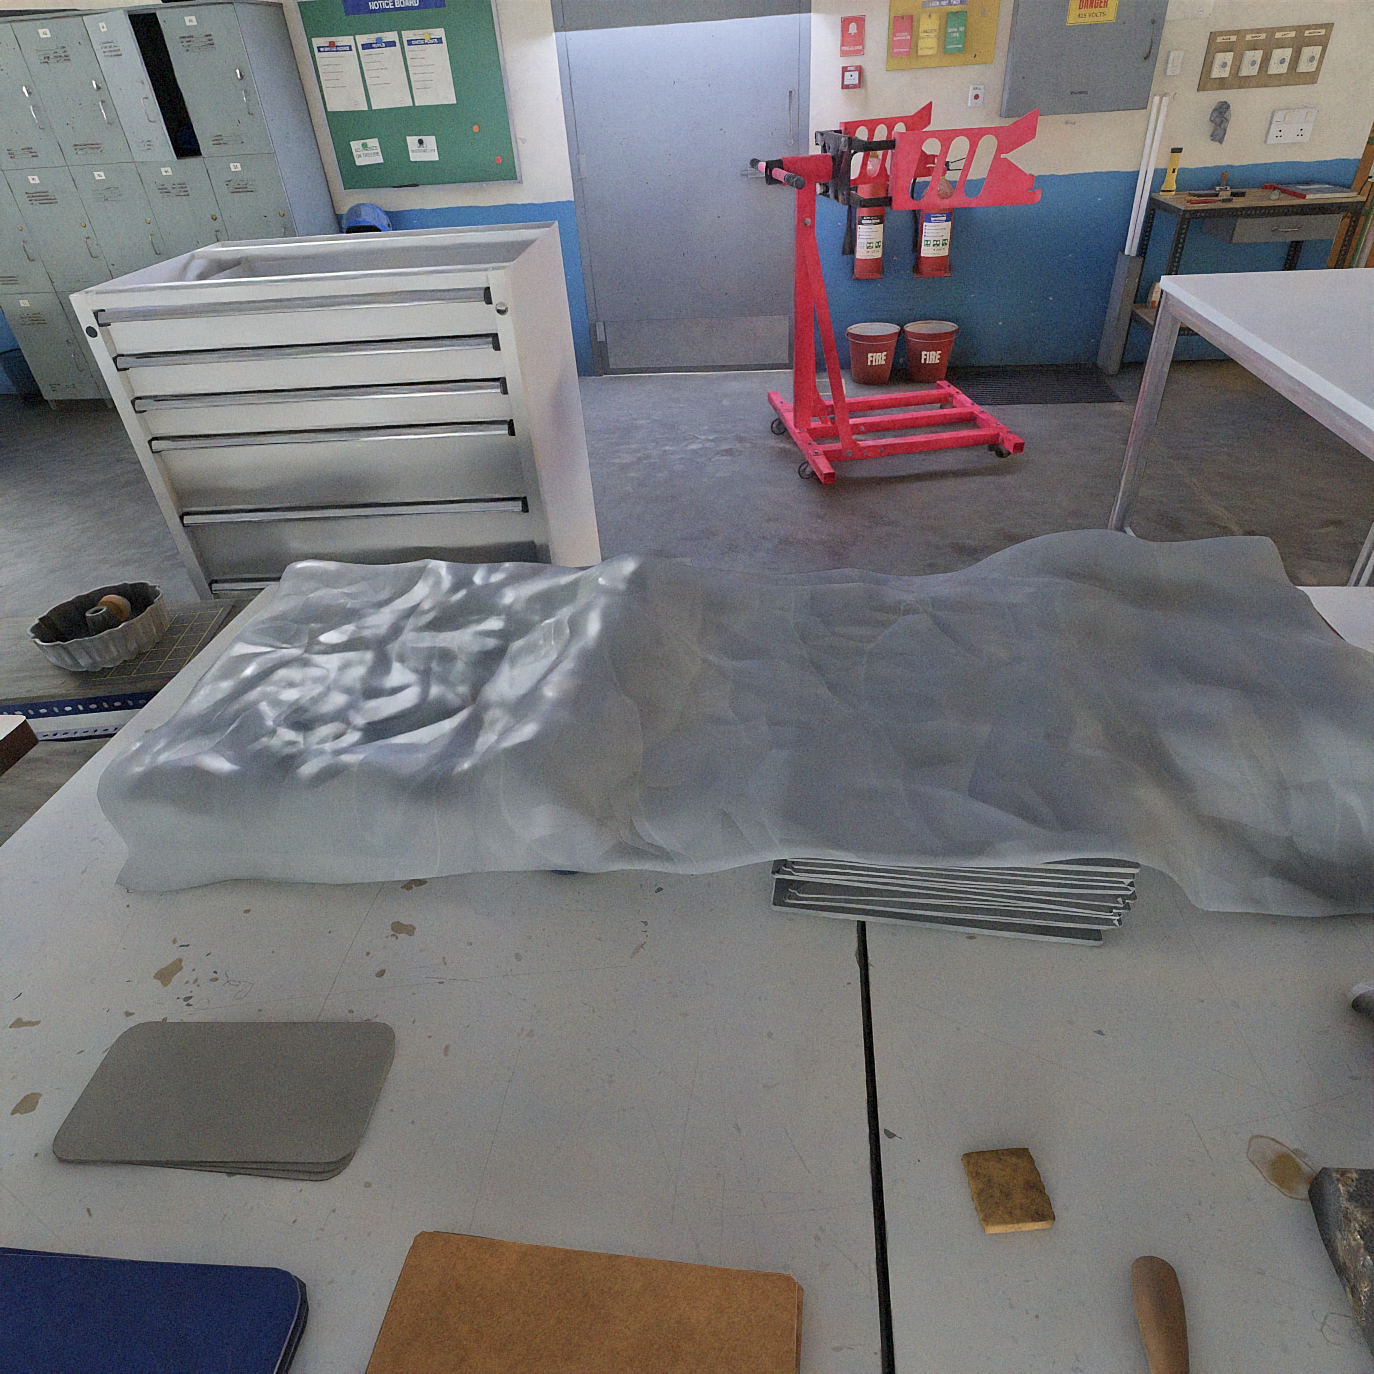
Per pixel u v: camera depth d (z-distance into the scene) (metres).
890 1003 0.754
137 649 1.849
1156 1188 0.621
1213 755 0.870
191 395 2.291
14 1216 0.652
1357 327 1.799
